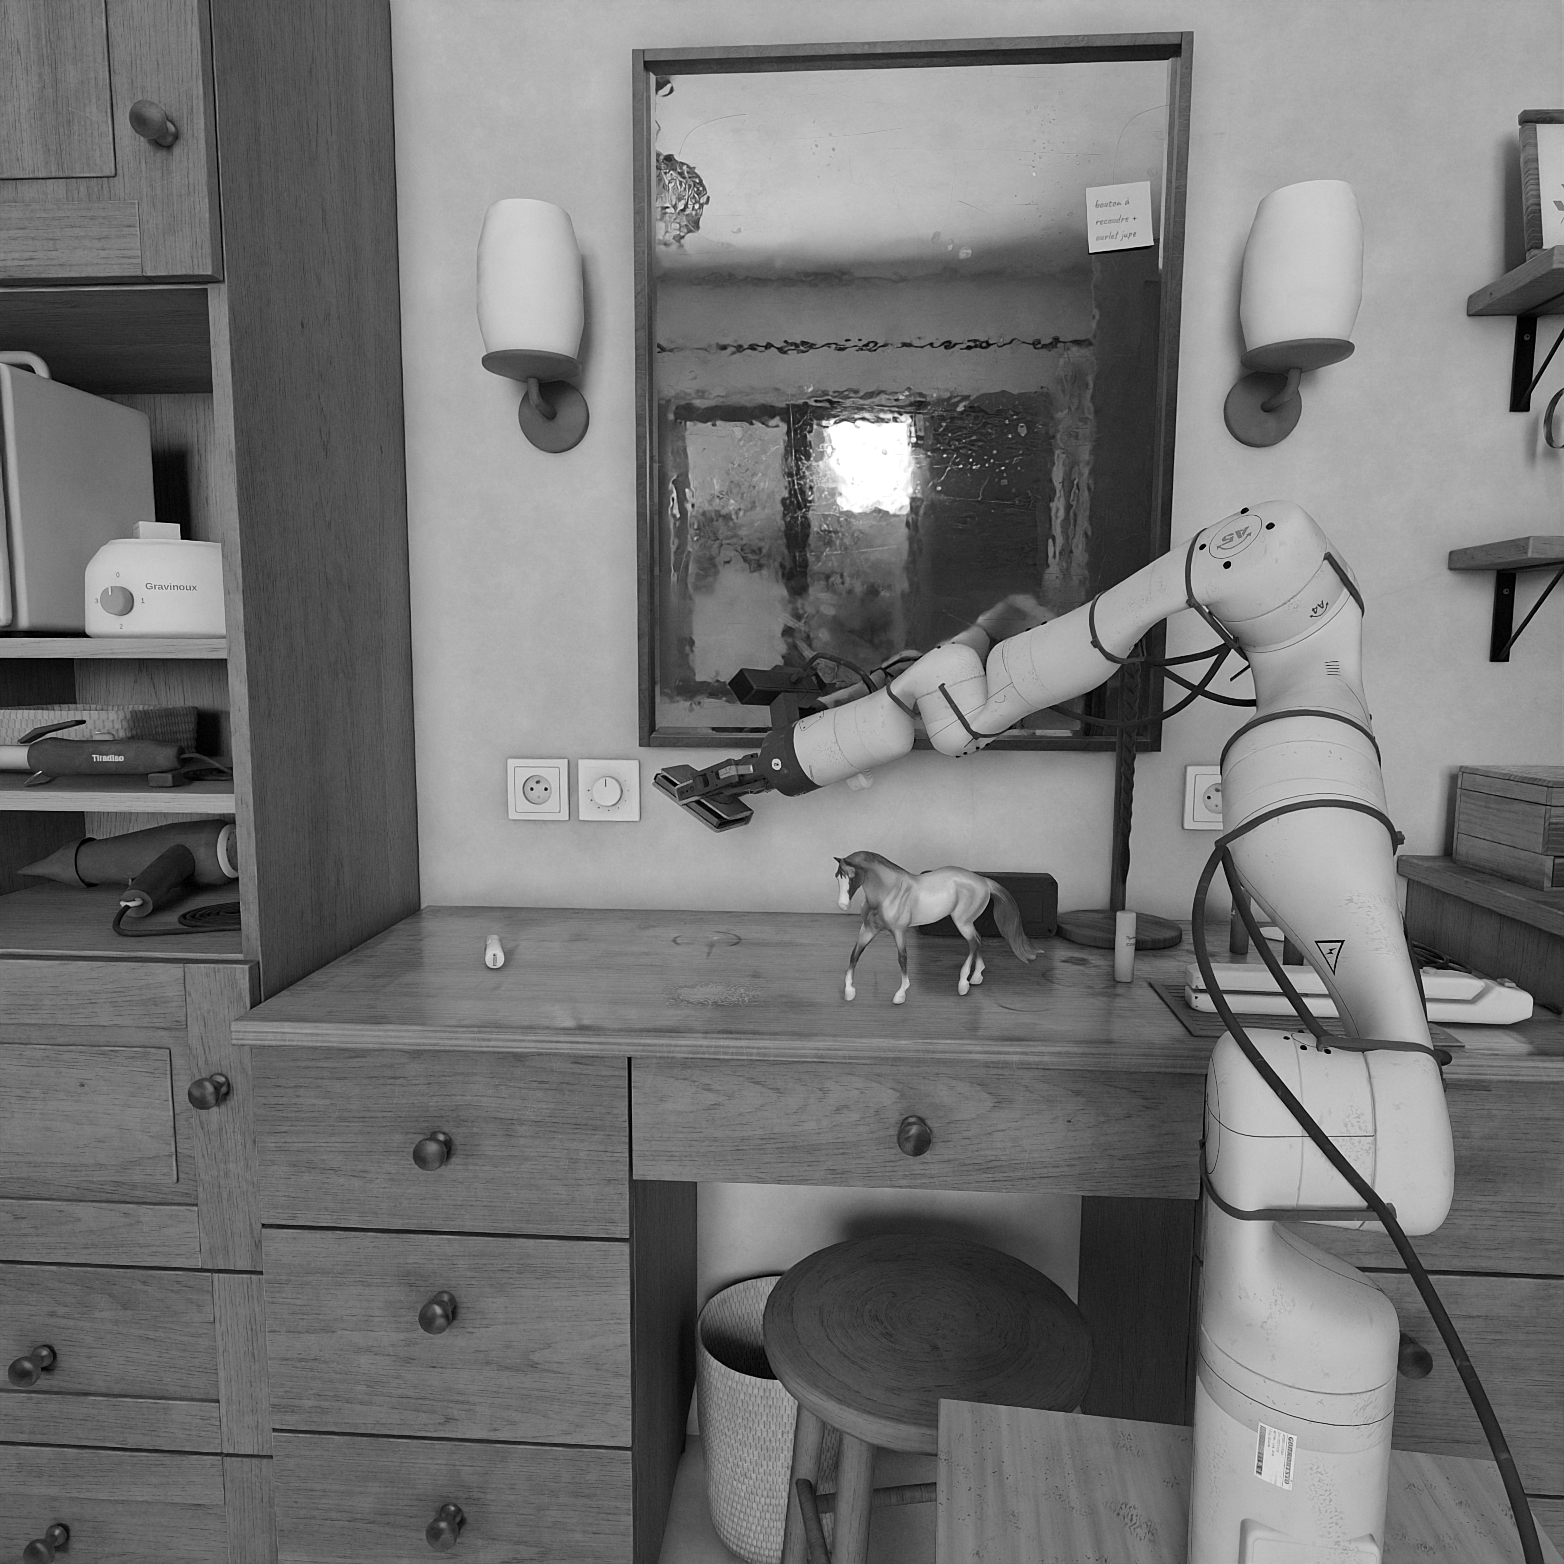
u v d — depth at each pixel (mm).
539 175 1345
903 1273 1135
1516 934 1149
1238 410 1307
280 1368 1046
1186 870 1391
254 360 1036
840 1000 1058
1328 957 591
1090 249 1291
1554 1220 949
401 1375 1039
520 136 1341
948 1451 710
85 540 1166
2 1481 1121
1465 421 1307
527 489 1390
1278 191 1174
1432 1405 975
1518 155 1270
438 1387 1038
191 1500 1109
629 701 1413
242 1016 1002
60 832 1422
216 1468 1103
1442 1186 492
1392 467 1319
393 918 1373
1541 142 1201
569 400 1356
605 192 1342
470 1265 1021
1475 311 1275
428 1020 994
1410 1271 474
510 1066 996
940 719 1008
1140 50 1265
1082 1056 940
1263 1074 515
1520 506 1314
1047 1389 955
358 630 1265
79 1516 1128
